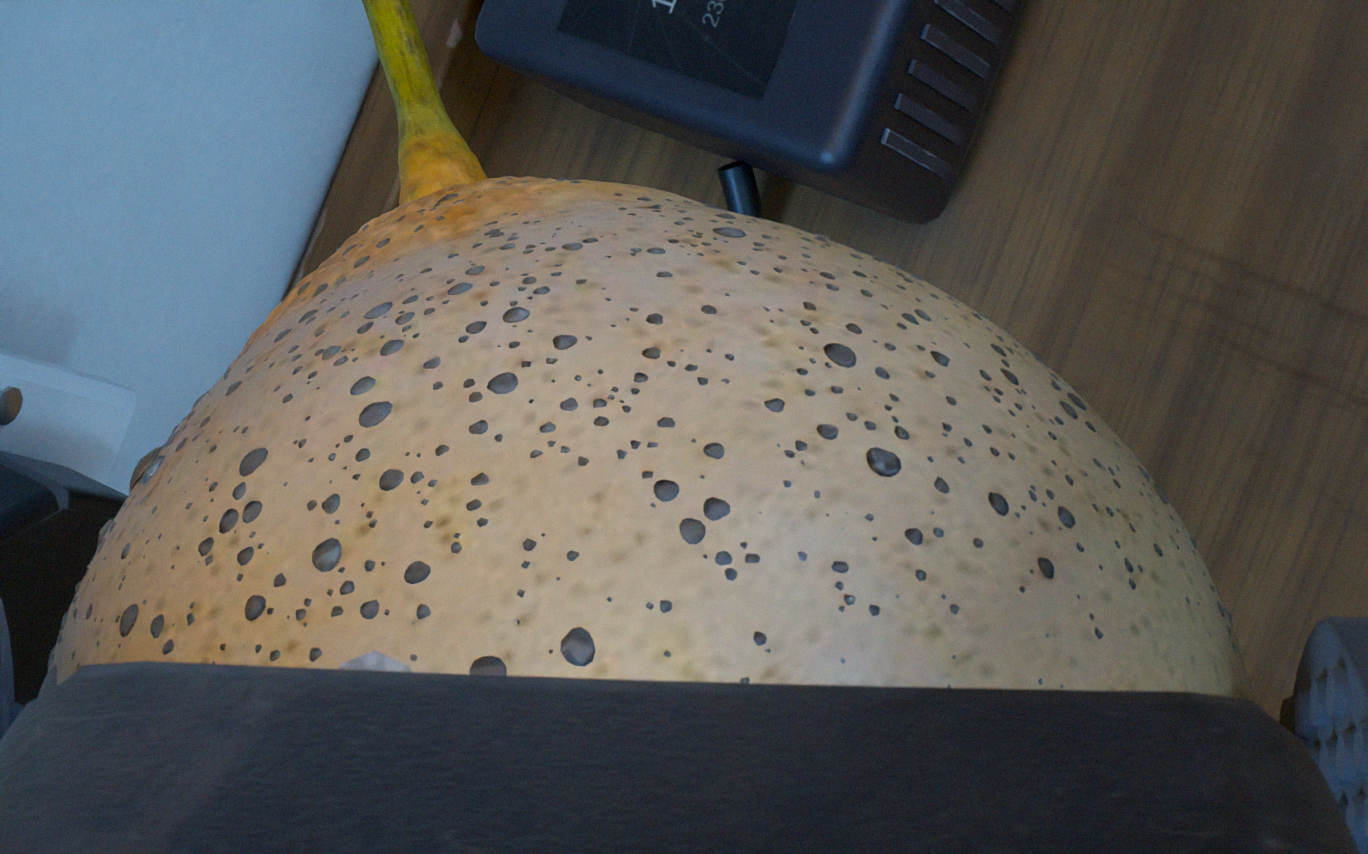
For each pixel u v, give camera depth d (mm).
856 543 180
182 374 620
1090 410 202
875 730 78
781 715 79
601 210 211
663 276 196
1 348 571
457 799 74
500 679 82
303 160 630
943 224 587
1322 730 185
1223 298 557
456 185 228
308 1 617
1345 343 544
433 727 78
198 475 199
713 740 77
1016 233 580
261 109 615
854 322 194
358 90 637
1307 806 73
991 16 571
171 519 198
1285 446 546
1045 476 189
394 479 187
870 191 559
